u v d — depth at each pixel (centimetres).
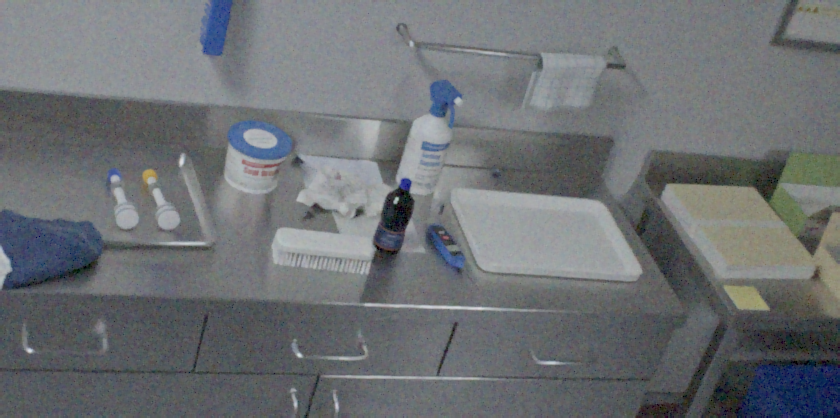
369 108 311.5
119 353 267.2
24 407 268.8
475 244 295.6
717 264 316.3
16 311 255.2
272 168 291.7
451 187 316.5
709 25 322.8
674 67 327.2
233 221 284.3
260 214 288.7
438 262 291.3
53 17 279.1
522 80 318.0
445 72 311.2
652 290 303.6
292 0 290.9
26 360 262.4
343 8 295.1
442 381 294.5
